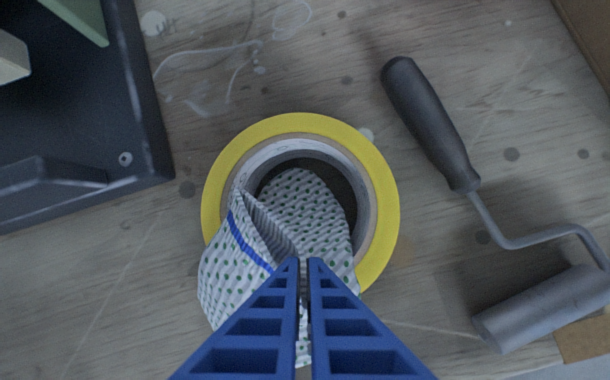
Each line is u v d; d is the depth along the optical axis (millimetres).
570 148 169
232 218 120
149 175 164
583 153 168
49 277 191
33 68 179
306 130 136
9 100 178
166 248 186
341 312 68
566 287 144
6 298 193
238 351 56
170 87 201
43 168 126
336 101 187
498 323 144
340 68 190
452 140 153
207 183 139
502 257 165
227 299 125
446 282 166
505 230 167
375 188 129
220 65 199
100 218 193
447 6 188
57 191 142
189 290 181
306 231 151
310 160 184
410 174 176
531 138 172
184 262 183
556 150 169
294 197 174
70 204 171
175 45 205
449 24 186
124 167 164
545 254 163
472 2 187
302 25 197
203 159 191
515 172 170
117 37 176
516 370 157
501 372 157
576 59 175
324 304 76
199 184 189
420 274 168
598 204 163
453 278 166
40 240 196
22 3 186
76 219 195
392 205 128
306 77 191
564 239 163
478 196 157
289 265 94
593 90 172
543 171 169
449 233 169
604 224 162
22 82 178
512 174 170
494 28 183
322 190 175
